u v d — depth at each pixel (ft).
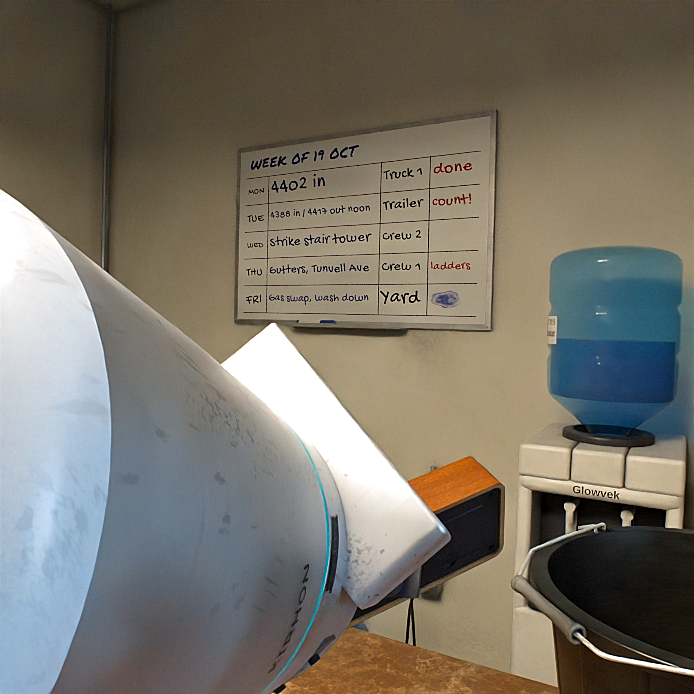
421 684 2.677
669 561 2.180
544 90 5.172
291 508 0.422
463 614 5.610
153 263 7.550
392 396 5.942
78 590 0.191
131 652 0.228
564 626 1.486
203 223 7.127
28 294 0.208
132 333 0.264
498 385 5.419
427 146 5.671
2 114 6.621
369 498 0.615
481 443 5.504
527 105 5.247
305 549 0.450
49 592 0.180
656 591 2.174
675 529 2.220
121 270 7.846
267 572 0.365
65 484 0.189
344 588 0.590
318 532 0.493
